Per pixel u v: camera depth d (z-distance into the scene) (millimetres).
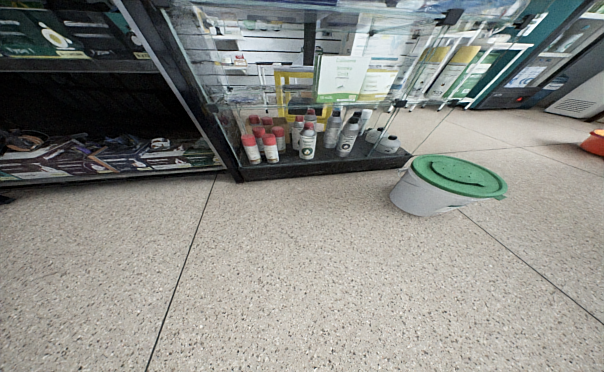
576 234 522
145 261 429
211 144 493
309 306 359
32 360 289
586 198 661
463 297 378
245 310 351
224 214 559
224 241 479
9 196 606
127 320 334
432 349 310
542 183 736
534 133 1239
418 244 483
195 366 287
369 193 659
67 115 624
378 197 641
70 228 503
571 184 734
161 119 686
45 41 281
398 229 524
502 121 1464
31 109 588
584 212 599
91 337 314
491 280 409
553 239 506
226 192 647
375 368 289
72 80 535
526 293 387
